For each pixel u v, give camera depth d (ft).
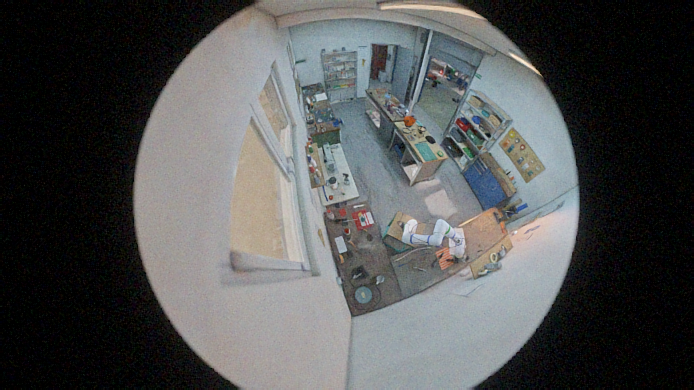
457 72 25.736
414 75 13.271
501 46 2.352
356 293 4.813
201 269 0.441
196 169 0.547
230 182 1.121
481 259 3.747
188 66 0.331
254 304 0.719
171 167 0.366
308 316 1.439
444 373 0.907
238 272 0.897
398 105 10.680
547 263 1.457
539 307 0.823
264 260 1.371
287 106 4.244
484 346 0.989
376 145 12.334
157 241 0.246
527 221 4.929
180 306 0.241
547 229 2.624
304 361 0.835
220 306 0.452
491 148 8.426
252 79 1.363
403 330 2.611
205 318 0.329
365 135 12.914
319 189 7.447
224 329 0.392
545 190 4.787
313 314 1.608
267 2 0.932
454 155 11.312
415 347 1.791
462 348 1.214
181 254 0.353
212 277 0.491
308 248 3.130
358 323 3.896
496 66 4.902
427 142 8.673
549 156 4.059
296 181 3.904
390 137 11.131
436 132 13.554
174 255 0.314
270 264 1.464
